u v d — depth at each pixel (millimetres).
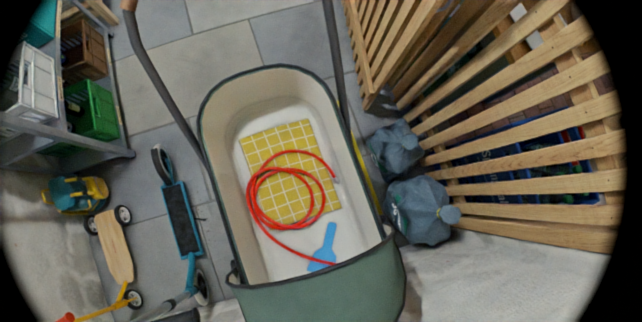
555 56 545
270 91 836
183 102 1534
